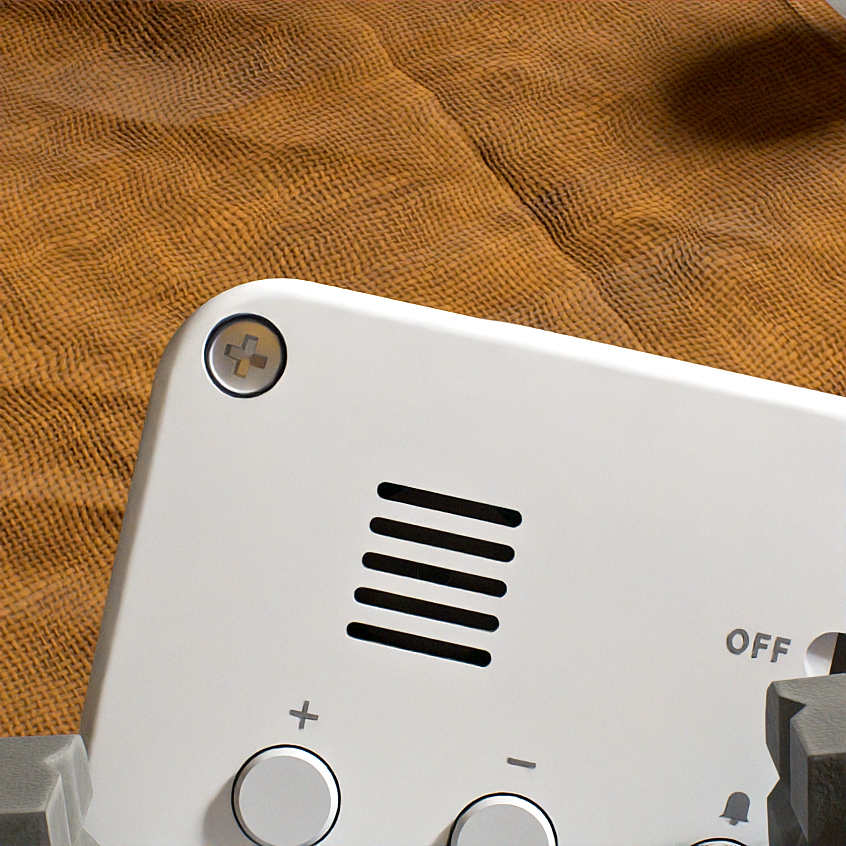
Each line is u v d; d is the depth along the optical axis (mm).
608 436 160
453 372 160
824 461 160
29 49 301
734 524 160
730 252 284
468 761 160
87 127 292
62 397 263
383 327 161
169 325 271
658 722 160
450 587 160
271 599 160
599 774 160
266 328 162
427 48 305
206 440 161
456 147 293
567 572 160
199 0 309
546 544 160
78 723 235
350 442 160
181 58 301
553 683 160
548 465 160
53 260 276
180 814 160
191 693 160
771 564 160
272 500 160
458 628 160
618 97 301
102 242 279
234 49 303
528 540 160
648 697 160
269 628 160
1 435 259
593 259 281
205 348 162
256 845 160
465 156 292
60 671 239
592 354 160
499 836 159
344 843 160
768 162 294
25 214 281
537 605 160
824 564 160
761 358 272
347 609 160
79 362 266
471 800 160
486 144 294
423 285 277
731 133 298
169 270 276
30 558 248
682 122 298
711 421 160
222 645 160
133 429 260
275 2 310
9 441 258
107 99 296
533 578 160
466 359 160
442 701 160
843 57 309
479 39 307
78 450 258
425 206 286
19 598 244
